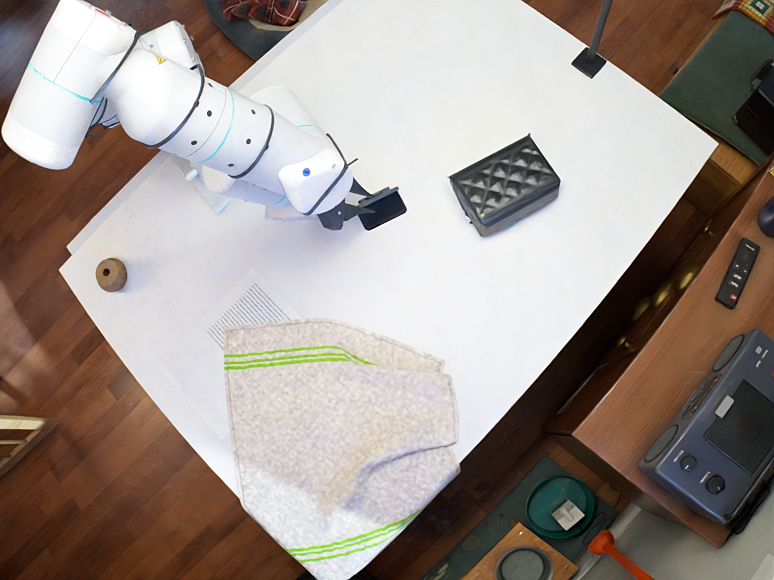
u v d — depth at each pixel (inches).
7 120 22.68
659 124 53.23
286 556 62.35
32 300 76.26
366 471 40.98
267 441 42.64
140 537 62.66
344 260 48.92
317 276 48.40
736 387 38.49
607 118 53.61
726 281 45.98
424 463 41.88
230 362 45.30
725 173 69.68
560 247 48.88
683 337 44.97
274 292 47.87
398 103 54.78
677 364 44.09
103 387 71.22
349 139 53.43
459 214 50.31
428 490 40.94
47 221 81.56
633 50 90.96
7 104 90.86
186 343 46.07
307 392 44.32
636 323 62.98
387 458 40.96
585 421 42.65
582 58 55.73
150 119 25.73
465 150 52.69
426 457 42.09
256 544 62.93
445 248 49.14
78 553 61.48
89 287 48.03
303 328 46.46
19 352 72.86
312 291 47.88
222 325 46.73
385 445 41.55
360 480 40.50
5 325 74.51
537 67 55.97
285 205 40.52
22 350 73.00
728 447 36.62
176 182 52.13
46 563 60.93
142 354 45.61
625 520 60.56
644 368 44.13
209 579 60.68
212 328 46.62
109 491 65.09
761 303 45.69
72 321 75.08
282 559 62.16
